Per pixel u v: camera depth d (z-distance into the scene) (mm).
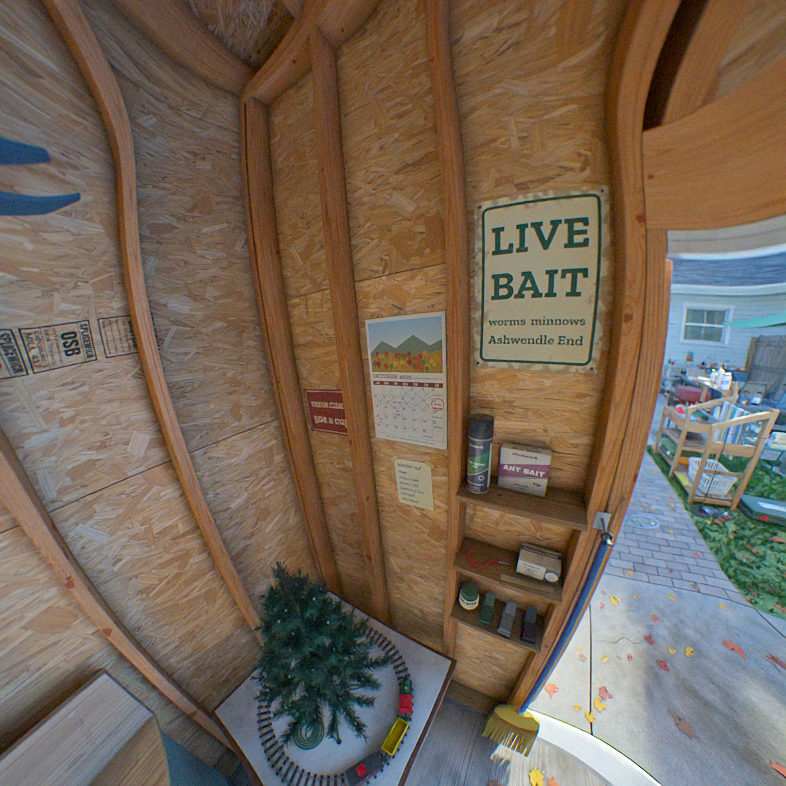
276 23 575
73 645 494
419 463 883
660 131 281
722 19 244
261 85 640
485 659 1019
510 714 800
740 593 1251
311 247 853
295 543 1266
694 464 2316
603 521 519
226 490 938
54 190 410
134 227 526
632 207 345
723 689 910
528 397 633
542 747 846
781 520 1630
